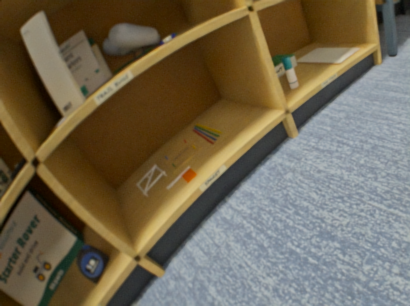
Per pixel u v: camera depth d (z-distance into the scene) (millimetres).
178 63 572
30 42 108
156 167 502
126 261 324
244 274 389
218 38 524
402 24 1361
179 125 641
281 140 644
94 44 303
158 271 383
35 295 189
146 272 376
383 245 397
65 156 262
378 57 892
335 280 365
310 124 687
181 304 348
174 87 588
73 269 308
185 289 371
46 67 151
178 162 510
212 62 624
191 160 514
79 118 208
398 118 641
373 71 880
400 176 498
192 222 468
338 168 543
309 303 342
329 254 400
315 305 338
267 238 439
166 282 383
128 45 276
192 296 360
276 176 557
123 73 254
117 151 481
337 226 438
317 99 715
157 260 399
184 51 574
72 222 373
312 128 671
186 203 424
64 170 230
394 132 602
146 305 343
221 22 371
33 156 144
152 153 583
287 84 706
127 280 334
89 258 276
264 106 625
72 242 327
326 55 822
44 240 247
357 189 492
